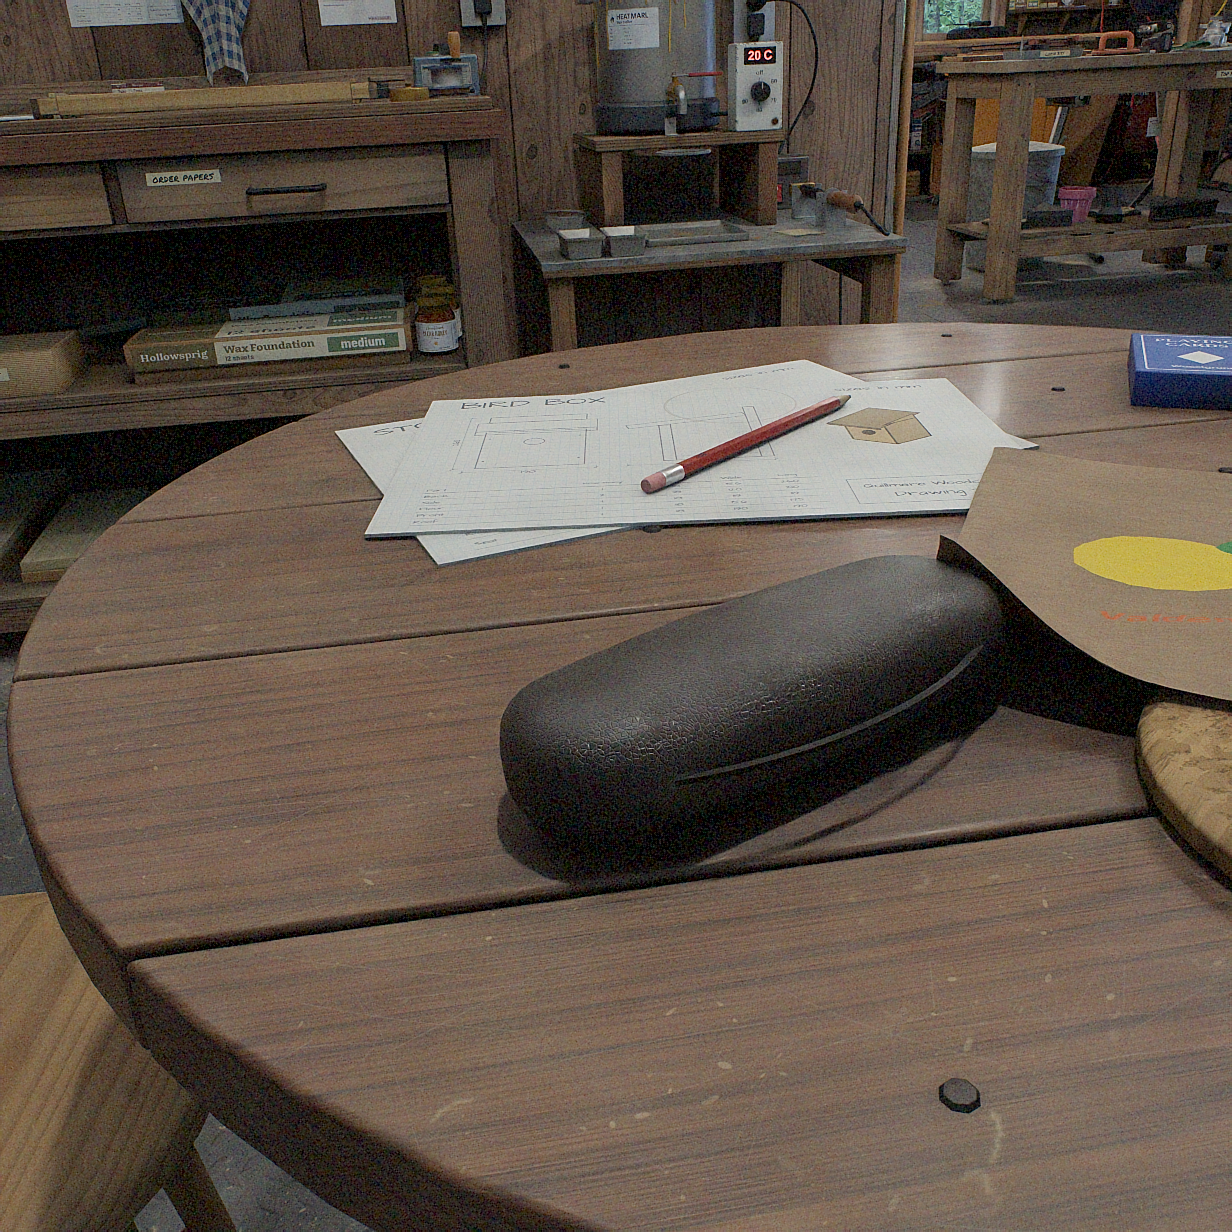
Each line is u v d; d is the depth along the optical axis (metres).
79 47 2.236
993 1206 0.193
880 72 2.492
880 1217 0.192
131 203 1.743
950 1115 0.209
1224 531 0.447
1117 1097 0.211
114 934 0.265
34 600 1.986
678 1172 0.201
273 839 0.295
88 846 0.295
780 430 0.573
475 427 0.616
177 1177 0.790
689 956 0.250
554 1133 0.210
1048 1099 0.212
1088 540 0.444
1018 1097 0.212
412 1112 0.215
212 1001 0.244
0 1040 0.620
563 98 2.412
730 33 2.405
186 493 0.547
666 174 2.509
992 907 0.259
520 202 2.484
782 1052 0.224
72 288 2.413
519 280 2.552
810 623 0.302
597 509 0.494
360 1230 1.011
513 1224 0.200
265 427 2.597
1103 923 0.253
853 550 0.449
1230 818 0.266
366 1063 0.226
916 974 0.242
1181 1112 0.208
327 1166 0.225
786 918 0.259
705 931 0.256
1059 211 4.566
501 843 0.289
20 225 1.731
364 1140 0.214
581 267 1.935
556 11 2.343
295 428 0.641
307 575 0.450
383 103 1.736
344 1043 0.231
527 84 2.390
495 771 0.319
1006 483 0.493
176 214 1.759
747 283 2.636
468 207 1.830
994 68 4.179
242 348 1.904
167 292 2.446
